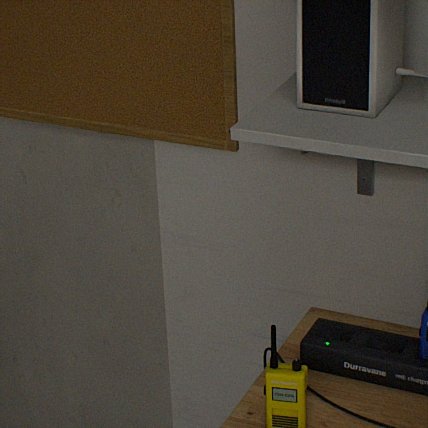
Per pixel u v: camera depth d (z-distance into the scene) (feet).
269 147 6.521
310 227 6.624
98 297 7.550
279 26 6.183
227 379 7.366
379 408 5.904
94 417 8.031
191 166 6.804
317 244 6.651
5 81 7.093
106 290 7.495
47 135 7.174
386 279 6.549
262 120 5.420
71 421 8.147
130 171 7.012
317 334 6.312
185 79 6.531
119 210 7.174
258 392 6.069
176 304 7.290
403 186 6.260
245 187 6.702
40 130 7.181
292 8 6.107
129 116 6.802
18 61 6.987
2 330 8.066
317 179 6.473
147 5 6.438
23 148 7.301
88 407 8.015
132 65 6.645
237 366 7.285
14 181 7.447
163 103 6.662
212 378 7.416
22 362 8.113
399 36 5.528
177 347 7.435
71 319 7.737
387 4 5.272
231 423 5.838
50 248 7.554
